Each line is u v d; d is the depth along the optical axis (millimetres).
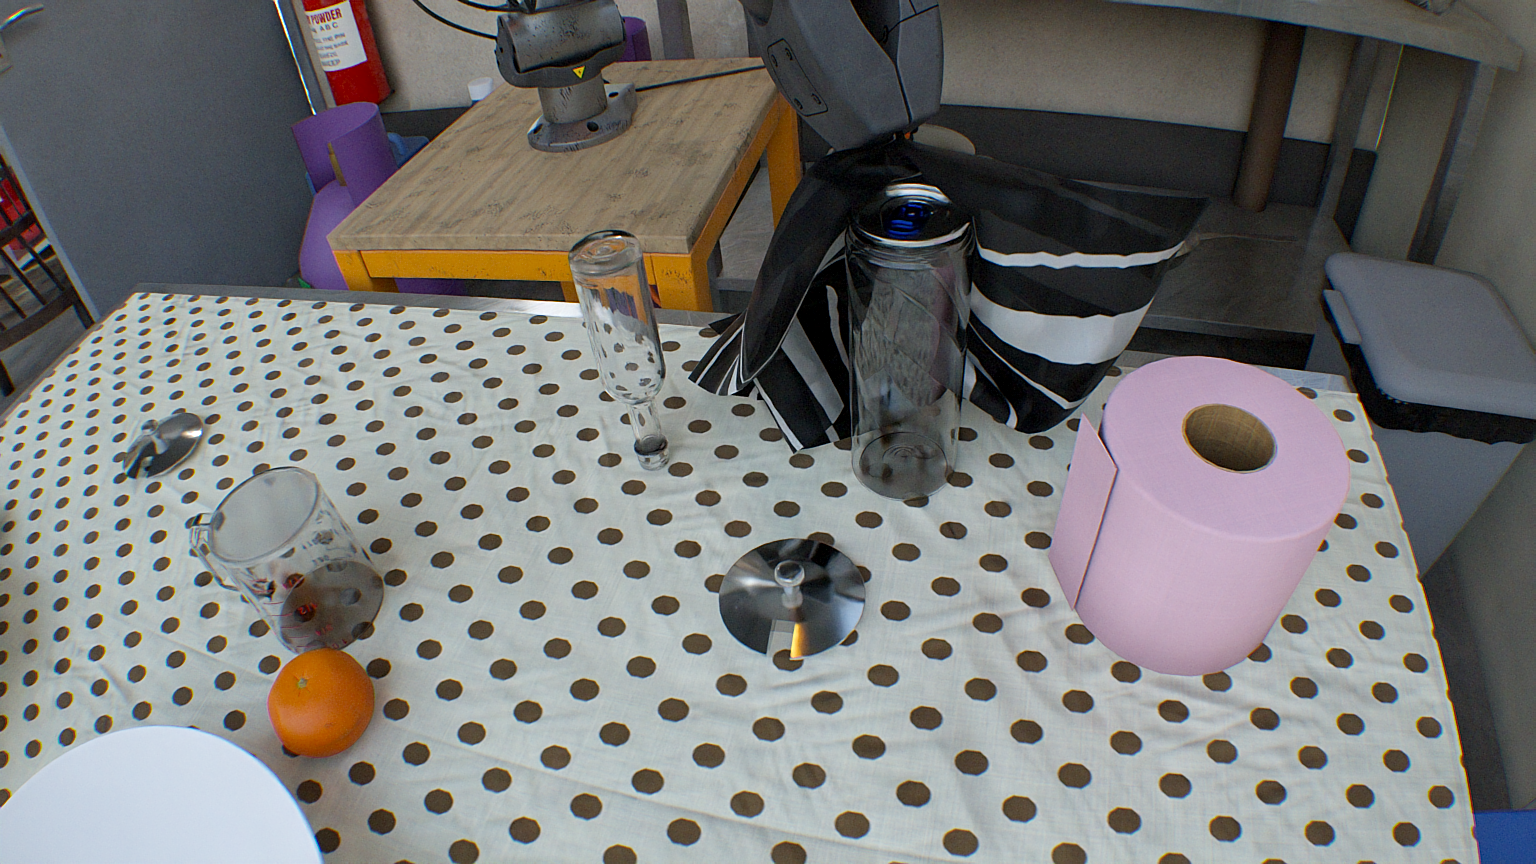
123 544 465
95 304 1554
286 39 2078
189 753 318
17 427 581
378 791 337
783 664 375
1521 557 947
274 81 2059
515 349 576
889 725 346
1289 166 1636
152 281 1720
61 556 460
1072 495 360
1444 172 1067
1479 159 1116
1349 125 1478
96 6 1416
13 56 1228
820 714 354
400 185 765
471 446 505
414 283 1513
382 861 312
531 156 774
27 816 287
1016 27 1644
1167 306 1427
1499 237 1062
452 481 483
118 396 594
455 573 430
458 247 679
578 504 461
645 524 446
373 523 463
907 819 314
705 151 737
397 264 710
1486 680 982
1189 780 308
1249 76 1554
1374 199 1566
